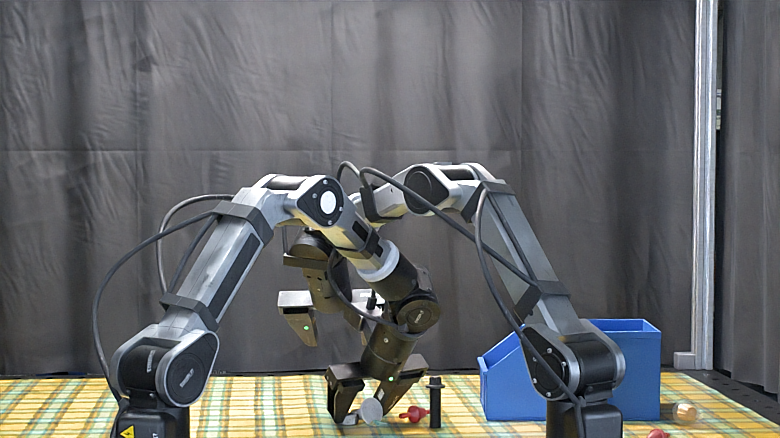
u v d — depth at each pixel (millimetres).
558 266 2638
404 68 2592
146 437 1627
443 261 2614
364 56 2570
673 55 2631
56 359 2582
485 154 2596
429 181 1814
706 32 2577
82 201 2555
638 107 2636
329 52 2576
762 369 2449
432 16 2585
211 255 1730
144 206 2562
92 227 2551
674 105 2637
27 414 2190
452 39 2598
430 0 2583
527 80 2614
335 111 2580
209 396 2336
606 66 2612
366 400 2111
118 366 1674
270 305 2588
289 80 2576
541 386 1694
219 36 2557
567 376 1666
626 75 2625
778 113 2357
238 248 1723
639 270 2657
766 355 2398
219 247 1731
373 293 2084
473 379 2506
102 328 2562
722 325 2622
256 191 1767
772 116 2370
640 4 2624
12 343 2550
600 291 2634
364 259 1902
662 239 2660
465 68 2600
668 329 2671
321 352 2617
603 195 2624
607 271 2632
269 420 2146
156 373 1631
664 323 2672
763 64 2426
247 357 2585
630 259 2649
